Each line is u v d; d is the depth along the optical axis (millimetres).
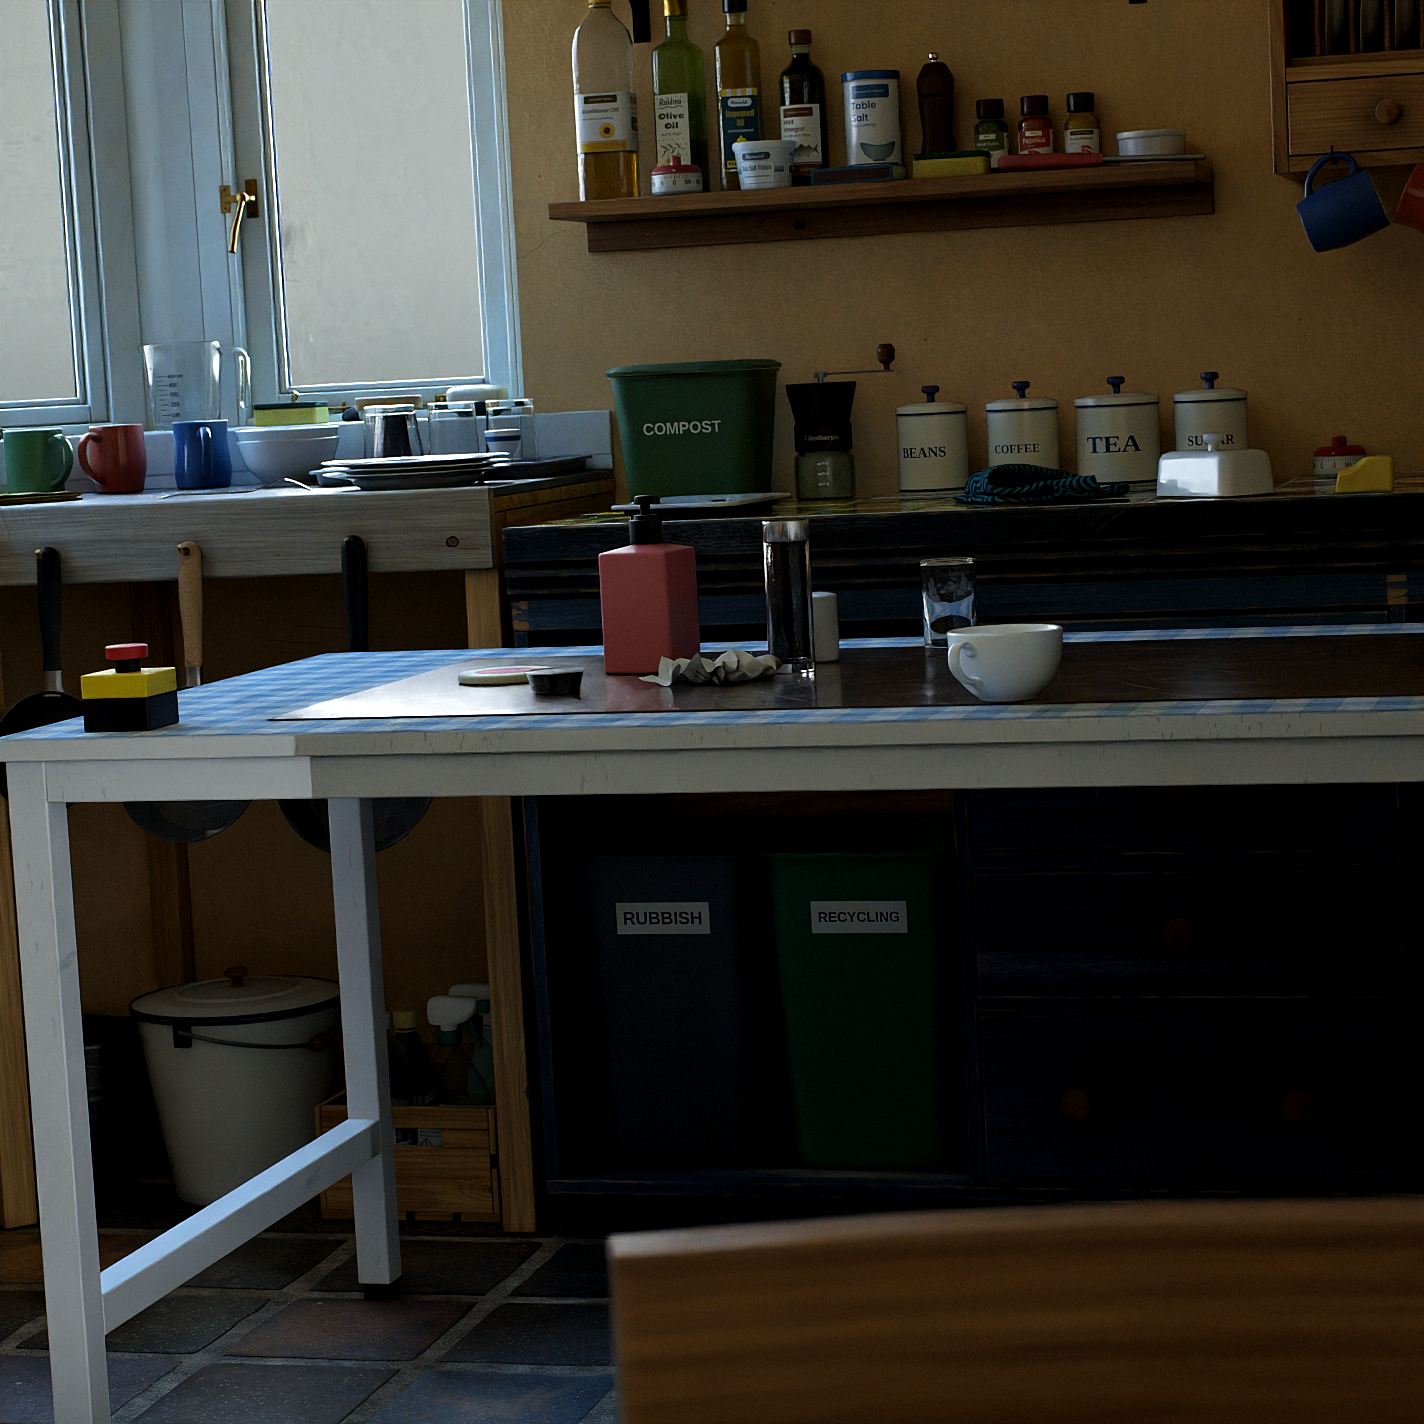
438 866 4756
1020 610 3903
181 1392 3623
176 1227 3459
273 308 4889
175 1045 4376
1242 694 2929
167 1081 4423
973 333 4468
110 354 4890
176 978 4831
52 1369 3192
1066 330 4435
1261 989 3882
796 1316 801
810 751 2916
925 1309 804
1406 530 3762
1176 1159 3931
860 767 2905
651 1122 4171
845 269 4503
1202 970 3897
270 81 4871
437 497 4111
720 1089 4140
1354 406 4348
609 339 4601
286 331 4909
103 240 4873
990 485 4011
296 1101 4429
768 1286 800
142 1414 3552
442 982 4775
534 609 4059
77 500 4454
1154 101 4370
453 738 2995
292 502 4162
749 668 3278
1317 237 4060
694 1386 799
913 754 2891
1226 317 4378
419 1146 4297
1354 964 3850
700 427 4349
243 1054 4380
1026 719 2851
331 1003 4447
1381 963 3842
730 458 4348
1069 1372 804
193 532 4202
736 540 3966
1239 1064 3899
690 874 4108
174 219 4878
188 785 3083
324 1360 3722
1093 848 3915
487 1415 3488
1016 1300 803
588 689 3287
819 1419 804
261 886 4832
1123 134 4280
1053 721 2844
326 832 4151
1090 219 4390
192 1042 4380
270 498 4170
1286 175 4186
